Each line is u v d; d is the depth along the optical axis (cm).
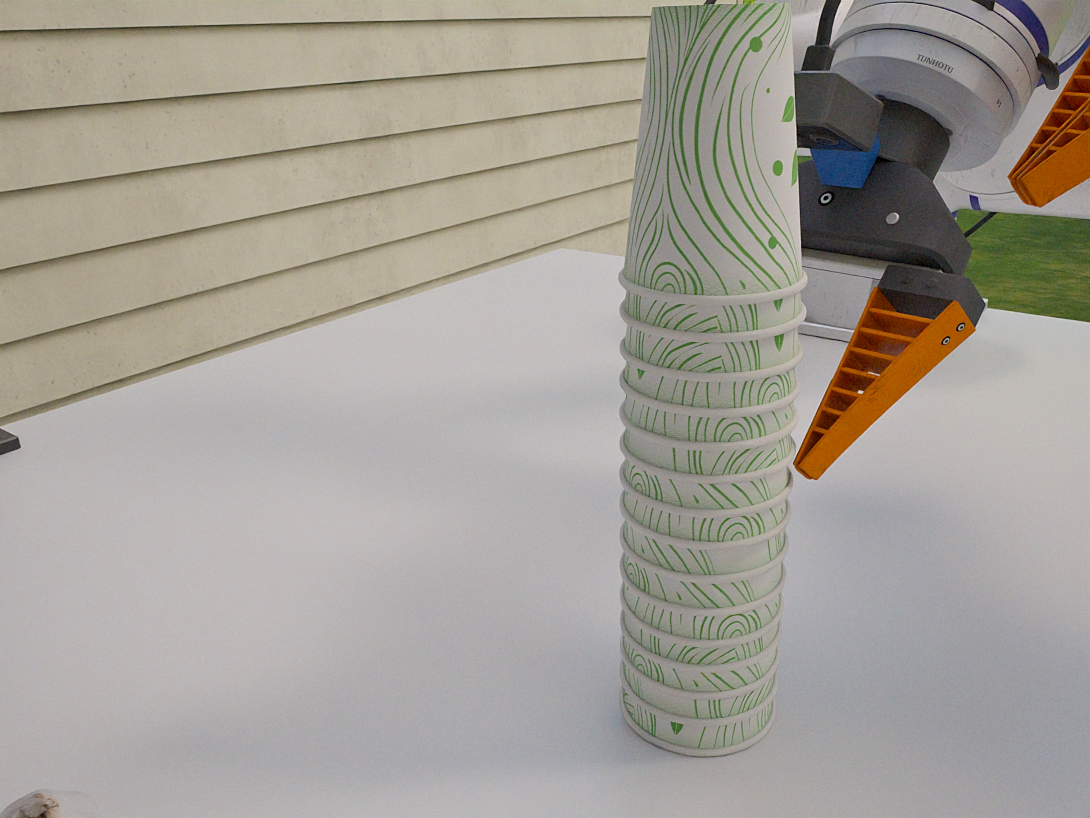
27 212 220.1
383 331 111.4
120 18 227.3
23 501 72.9
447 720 48.5
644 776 44.5
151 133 240.4
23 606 59.3
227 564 63.4
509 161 355.1
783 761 45.2
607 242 421.9
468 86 330.8
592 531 66.2
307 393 93.0
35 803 37.2
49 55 216.9
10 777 45.5
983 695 49.1
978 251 498.5
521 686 50.9
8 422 226.6
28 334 224.8
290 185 278.0
